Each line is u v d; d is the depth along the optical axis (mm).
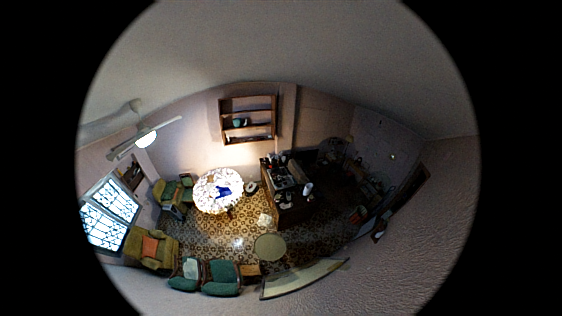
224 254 1205
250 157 2385
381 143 1819
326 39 159
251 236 1663
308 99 1946
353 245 973
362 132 2450
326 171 3021
